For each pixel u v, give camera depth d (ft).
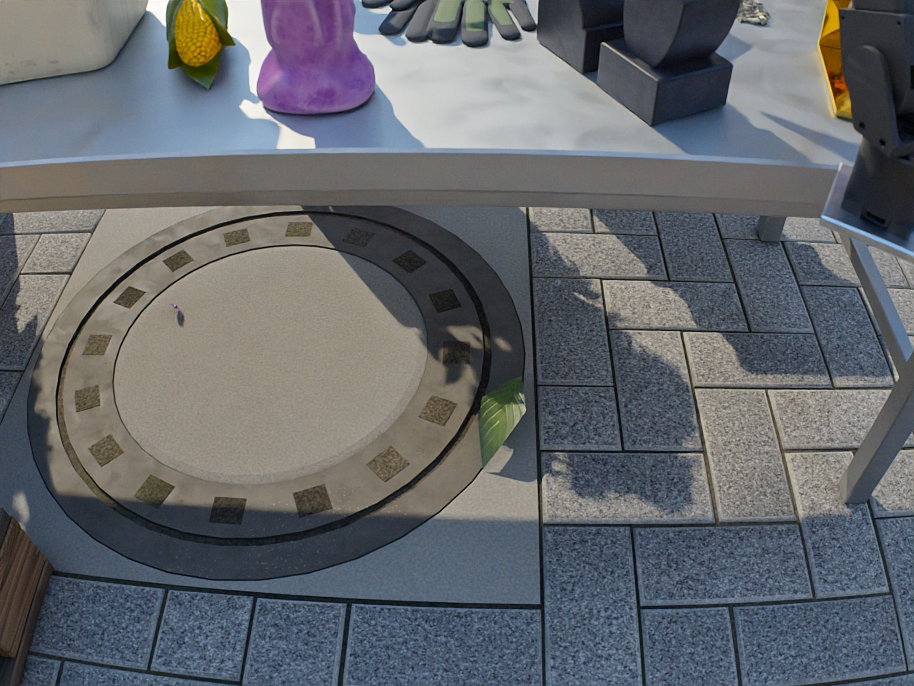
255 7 2.565
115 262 4.306
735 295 3.996
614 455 3.352
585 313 3.932
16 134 2.081
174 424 3.524
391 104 2.068
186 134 2.010
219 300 4.070
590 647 2.769
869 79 1.455
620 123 1.985
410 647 2.797
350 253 4.292
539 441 3.434
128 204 2.247
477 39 2.286
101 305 4.072
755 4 2.521
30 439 3.467
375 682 2.706
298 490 3.275
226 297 4.083
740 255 4.209
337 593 2.955
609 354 3.765
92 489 3.300
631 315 3.917
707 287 4.041
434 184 1.991
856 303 3.943
